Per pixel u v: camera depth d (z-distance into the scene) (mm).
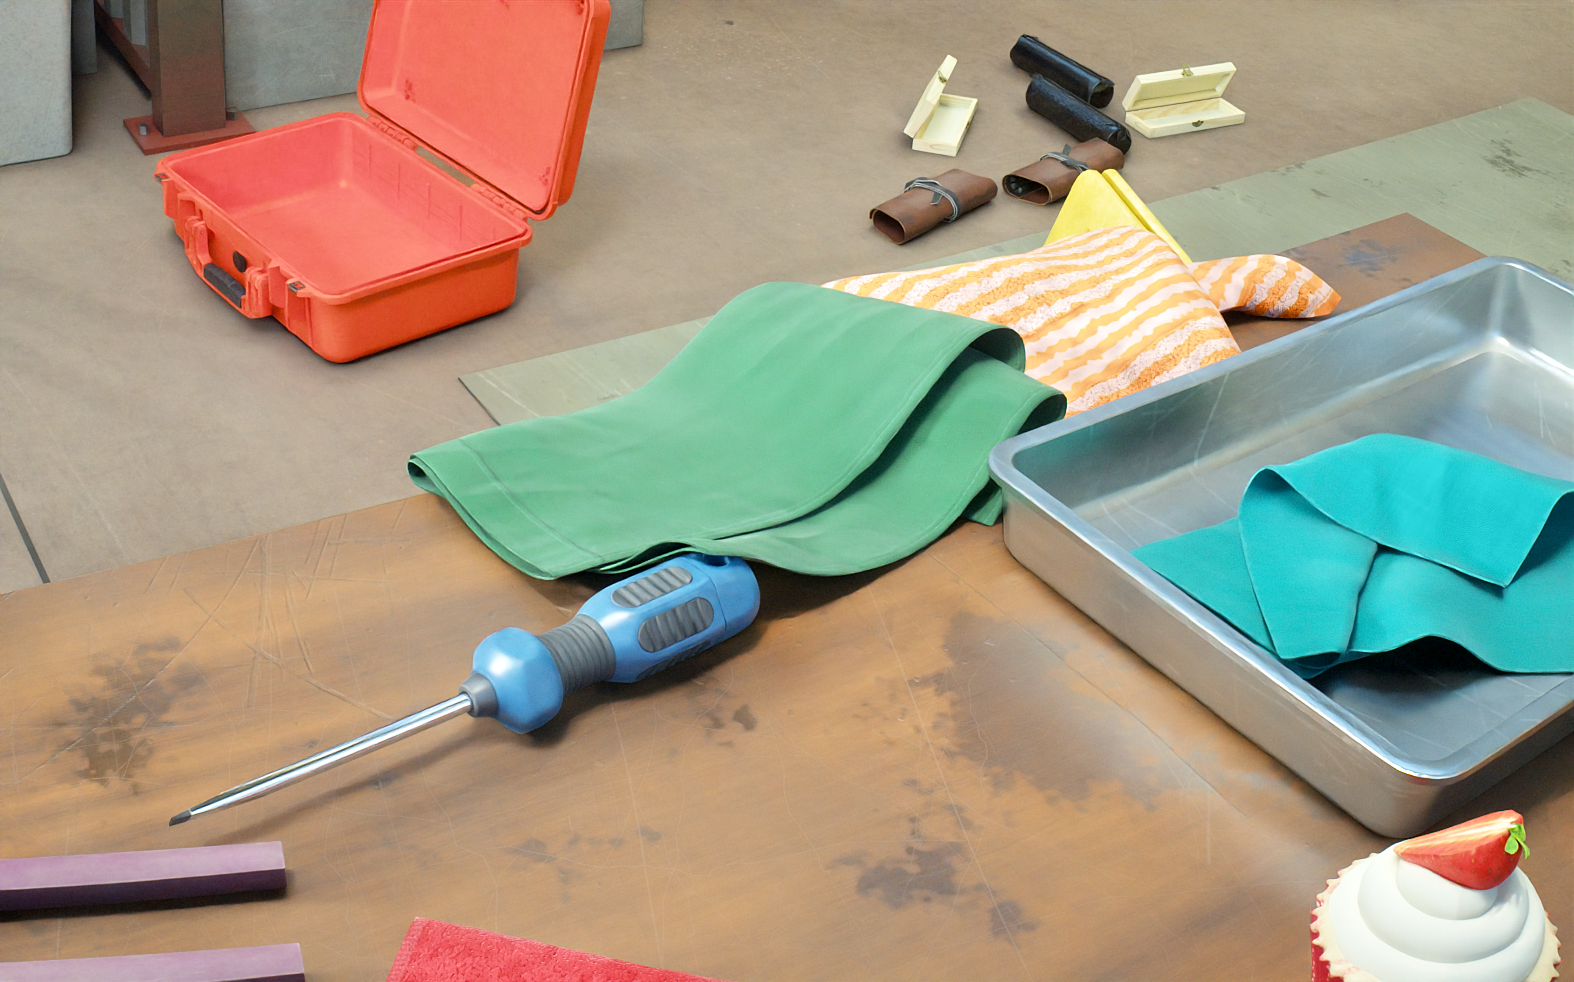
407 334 2512
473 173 2718
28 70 2874
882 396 731
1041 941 515
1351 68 3627
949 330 743
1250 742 597
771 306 794
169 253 2708
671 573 622
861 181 3069
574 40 2627
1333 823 560
